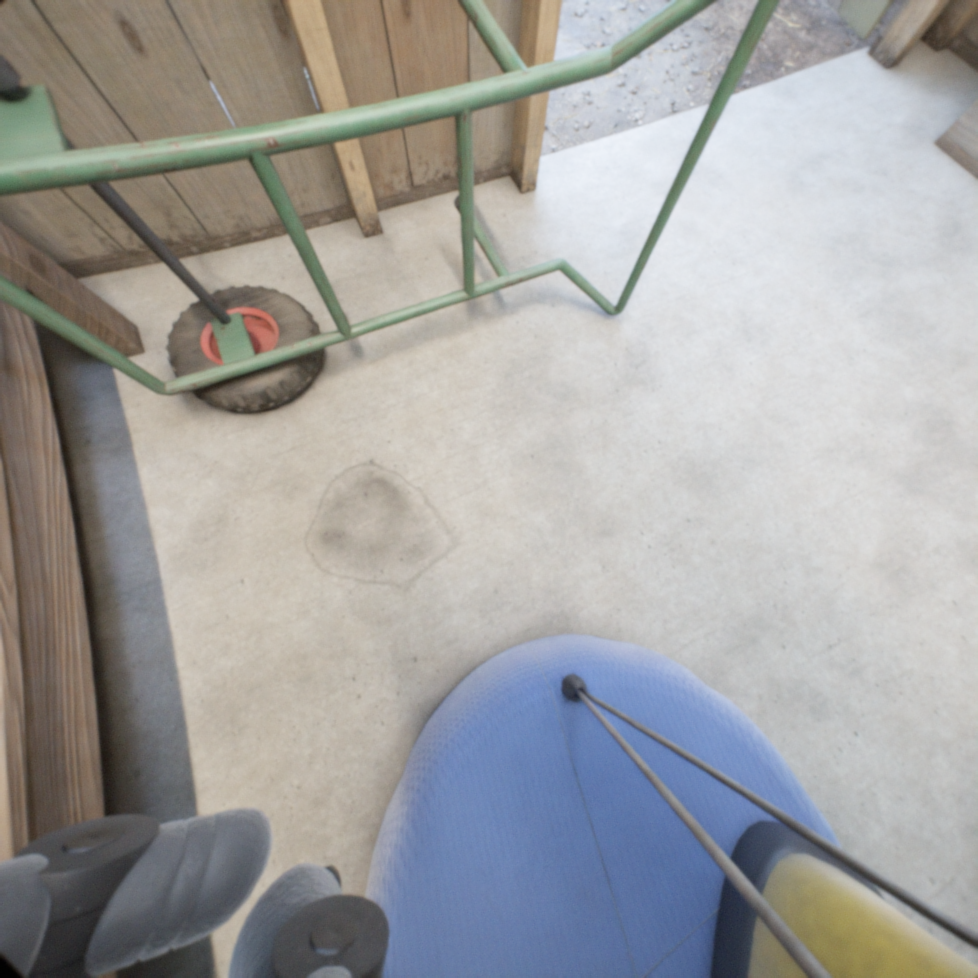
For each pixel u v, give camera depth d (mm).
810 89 1146
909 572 698
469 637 619
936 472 767
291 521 663
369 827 534
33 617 410
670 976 372
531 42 734
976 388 836
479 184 964
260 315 717
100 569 622
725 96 487
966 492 756
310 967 79
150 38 590
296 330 698
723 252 935
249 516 662
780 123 1096
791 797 422
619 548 681
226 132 389
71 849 83
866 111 1123
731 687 618
